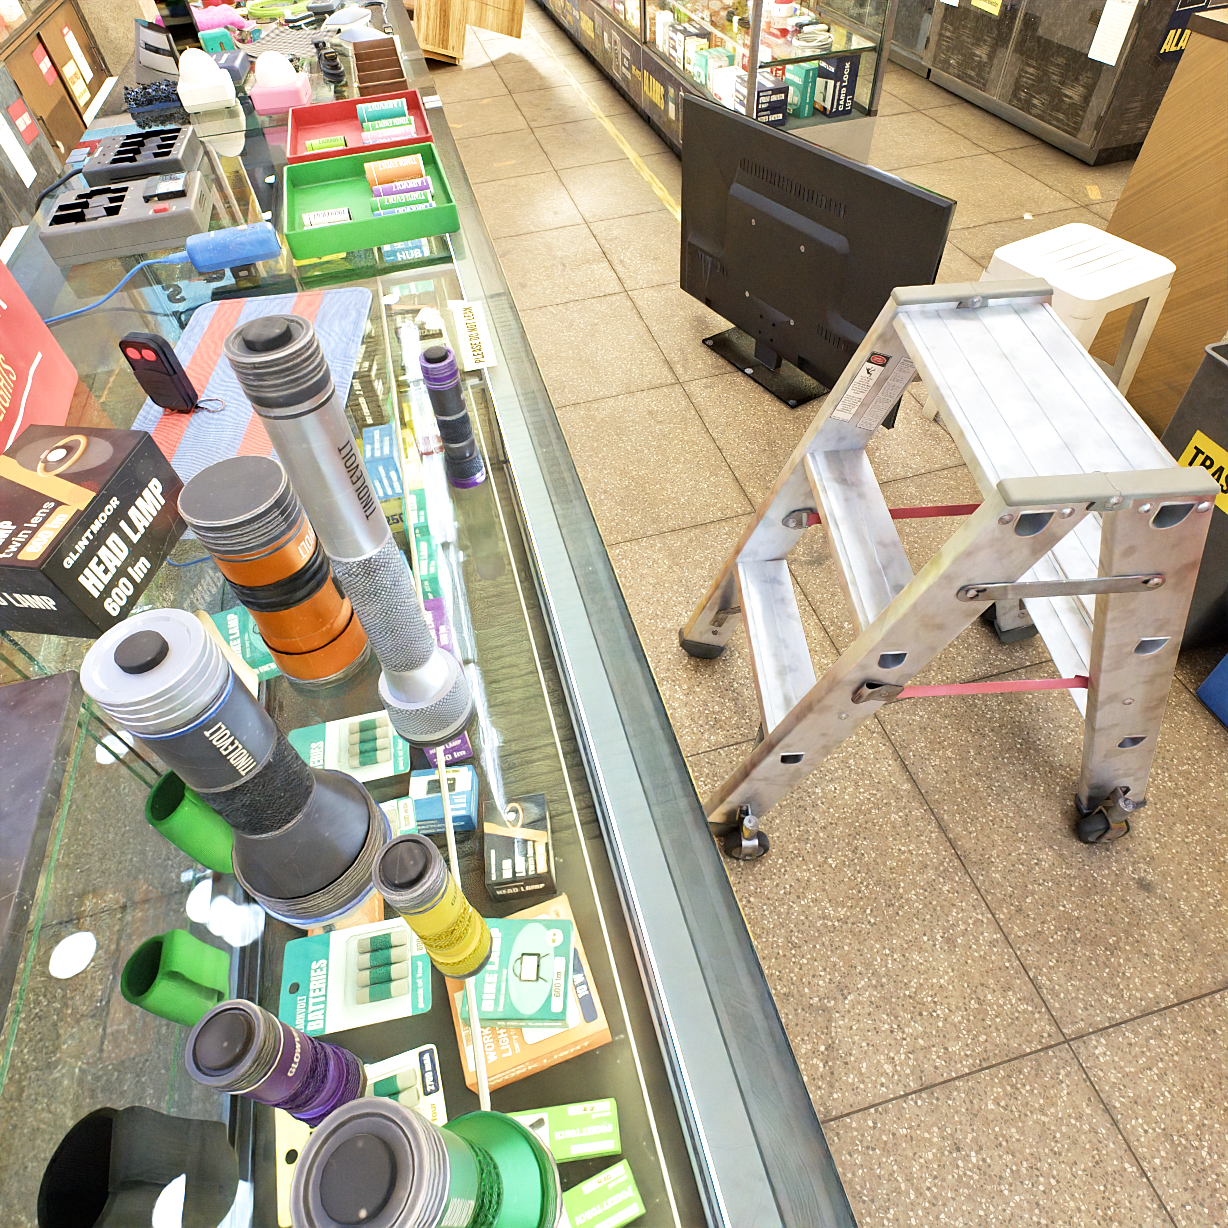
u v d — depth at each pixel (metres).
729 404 2.139
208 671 0.221
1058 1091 1.047
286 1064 0.223
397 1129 0.148
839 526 1.046
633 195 3.131
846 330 1.892
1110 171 2.998
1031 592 0.817
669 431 2.075
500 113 3.918
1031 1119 1.028
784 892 1.246
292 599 0.351
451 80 4.354
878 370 1.048
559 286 2.656
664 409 2.142
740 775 1.166
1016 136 3.292
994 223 2.767
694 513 1.854
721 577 1.383
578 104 3.936
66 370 0.599
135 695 0.208
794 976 1.162
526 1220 0.220
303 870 0.292
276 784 0.264
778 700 1.149
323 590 0.364
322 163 0.842
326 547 0.277
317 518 0.264
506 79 4.301
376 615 0.303
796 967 1.171
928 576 0.817
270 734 0.257
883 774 1.372
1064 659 1.165
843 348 1.916
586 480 1.961
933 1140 1.020
